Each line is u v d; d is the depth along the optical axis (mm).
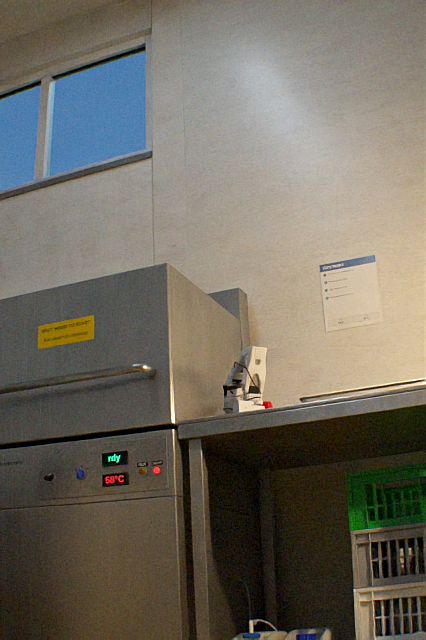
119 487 2363
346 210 3154
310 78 3392
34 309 2670
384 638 2133
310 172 3261
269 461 2745
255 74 3504
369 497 2511
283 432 2340
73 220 3640
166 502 2298
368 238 3087
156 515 2298
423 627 2455
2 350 2673
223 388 2678
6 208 3819
